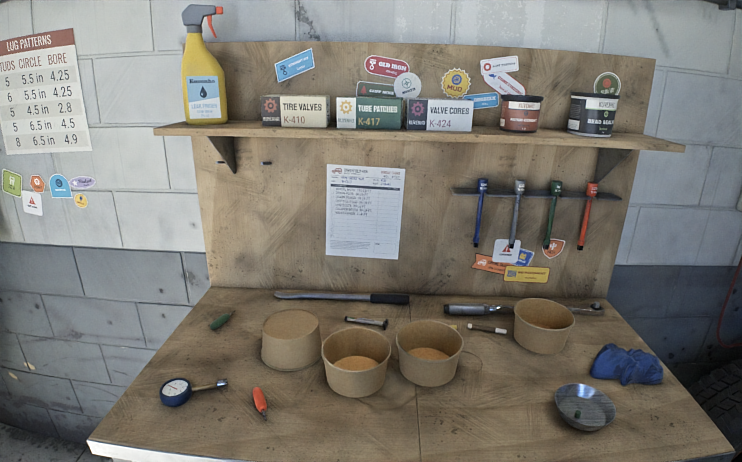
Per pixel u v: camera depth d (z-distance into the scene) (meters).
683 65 1.009
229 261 1.205
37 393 1.497
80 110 1.094
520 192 1.058
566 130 1.019
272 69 1.014
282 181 1.115
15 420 1.578
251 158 1.095
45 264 1.277
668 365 1.348
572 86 1.006
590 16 0.980
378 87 1.022
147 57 1.045
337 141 1.072
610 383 0.856
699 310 1.269
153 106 1.090
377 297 1.157
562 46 1.009
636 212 1.160
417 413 0.785
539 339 0.947
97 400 1.486
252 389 0.829
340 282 1.218
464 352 0.964
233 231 1.171
